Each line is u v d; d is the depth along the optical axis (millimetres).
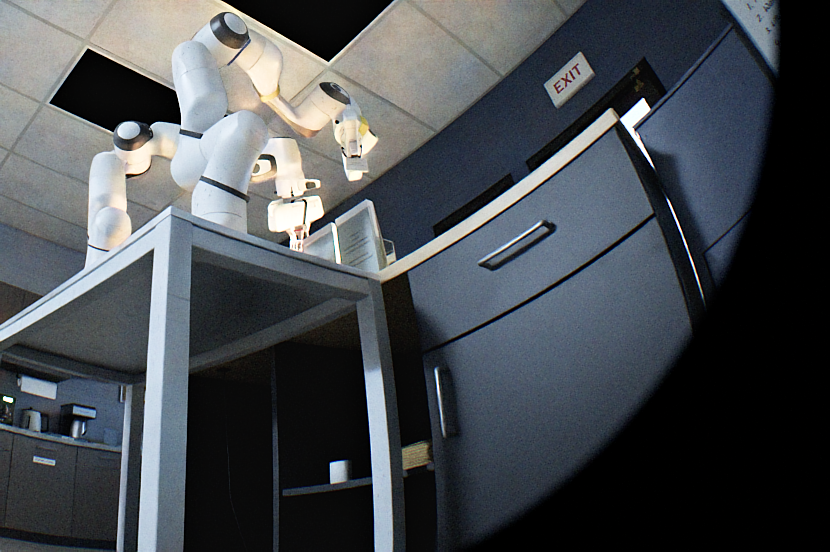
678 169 622
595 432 378
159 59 3068
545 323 579
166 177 3767
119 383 1311
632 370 393
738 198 463
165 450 476
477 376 626
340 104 1522
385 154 3591
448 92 3204
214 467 1130
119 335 1101
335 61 3042
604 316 492
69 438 2801
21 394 3289
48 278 4193
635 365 393
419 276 855
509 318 643
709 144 572
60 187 3902
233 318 1008
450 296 770
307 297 940
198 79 1254
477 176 2965
